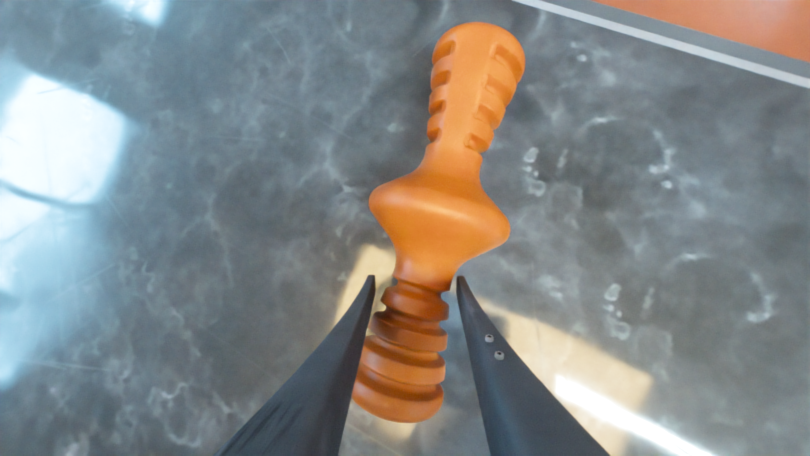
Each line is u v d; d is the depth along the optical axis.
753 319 0.161
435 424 0.177
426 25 0.208
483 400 0.094
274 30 0.224
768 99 0.173
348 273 0.195
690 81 0.180
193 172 0.220
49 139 0.242
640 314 0.169
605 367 0.168
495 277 0.182
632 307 0.170
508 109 0.193
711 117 0.176
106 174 0.230
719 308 0.164
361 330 0.120
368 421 0.182
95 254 0.223
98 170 0.232
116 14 0.247
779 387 0.156
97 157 0.233
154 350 0.207
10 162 0.245
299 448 0.064
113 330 0.214
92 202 0.229
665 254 0.171
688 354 0.163
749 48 0.180
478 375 0.101
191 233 0.214
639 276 0.171
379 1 0.215
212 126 0.222
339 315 0.192
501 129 0.192
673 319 0.166
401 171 0.198
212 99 0.225
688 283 0.167
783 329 0.159
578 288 0.175
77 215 0.229
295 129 0.212
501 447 0.074
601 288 0.173
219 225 0.212
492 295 0.181
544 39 0.195
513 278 0.180
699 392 0.161
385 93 0.206
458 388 0.177
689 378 0.162
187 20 0.237
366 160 0.202
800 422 0.153
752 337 0.160
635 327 0.168
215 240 0.211
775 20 1.020
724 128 0.174
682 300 0.167
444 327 0.183
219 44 0.230
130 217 0.223
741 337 0.161
